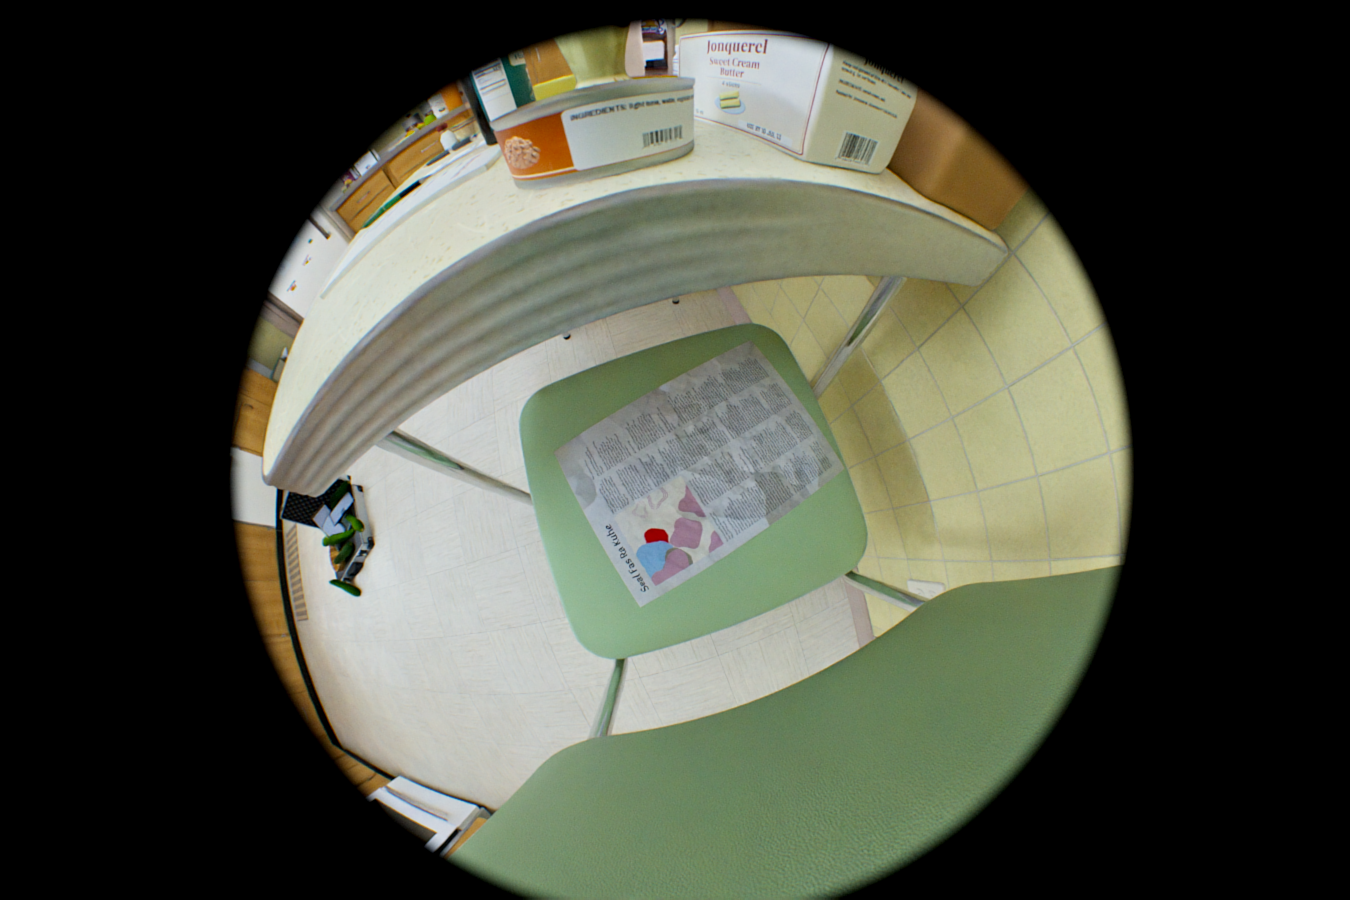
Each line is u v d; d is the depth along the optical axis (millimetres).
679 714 667
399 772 453
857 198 68
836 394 562
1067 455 108
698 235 84
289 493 424
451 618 717
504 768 581
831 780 59
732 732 129
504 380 883
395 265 66
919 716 67
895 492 462
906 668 108
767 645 710
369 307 61
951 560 333
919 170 64
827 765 70
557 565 321
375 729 520
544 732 640
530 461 348
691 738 134
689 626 306
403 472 823
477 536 776
